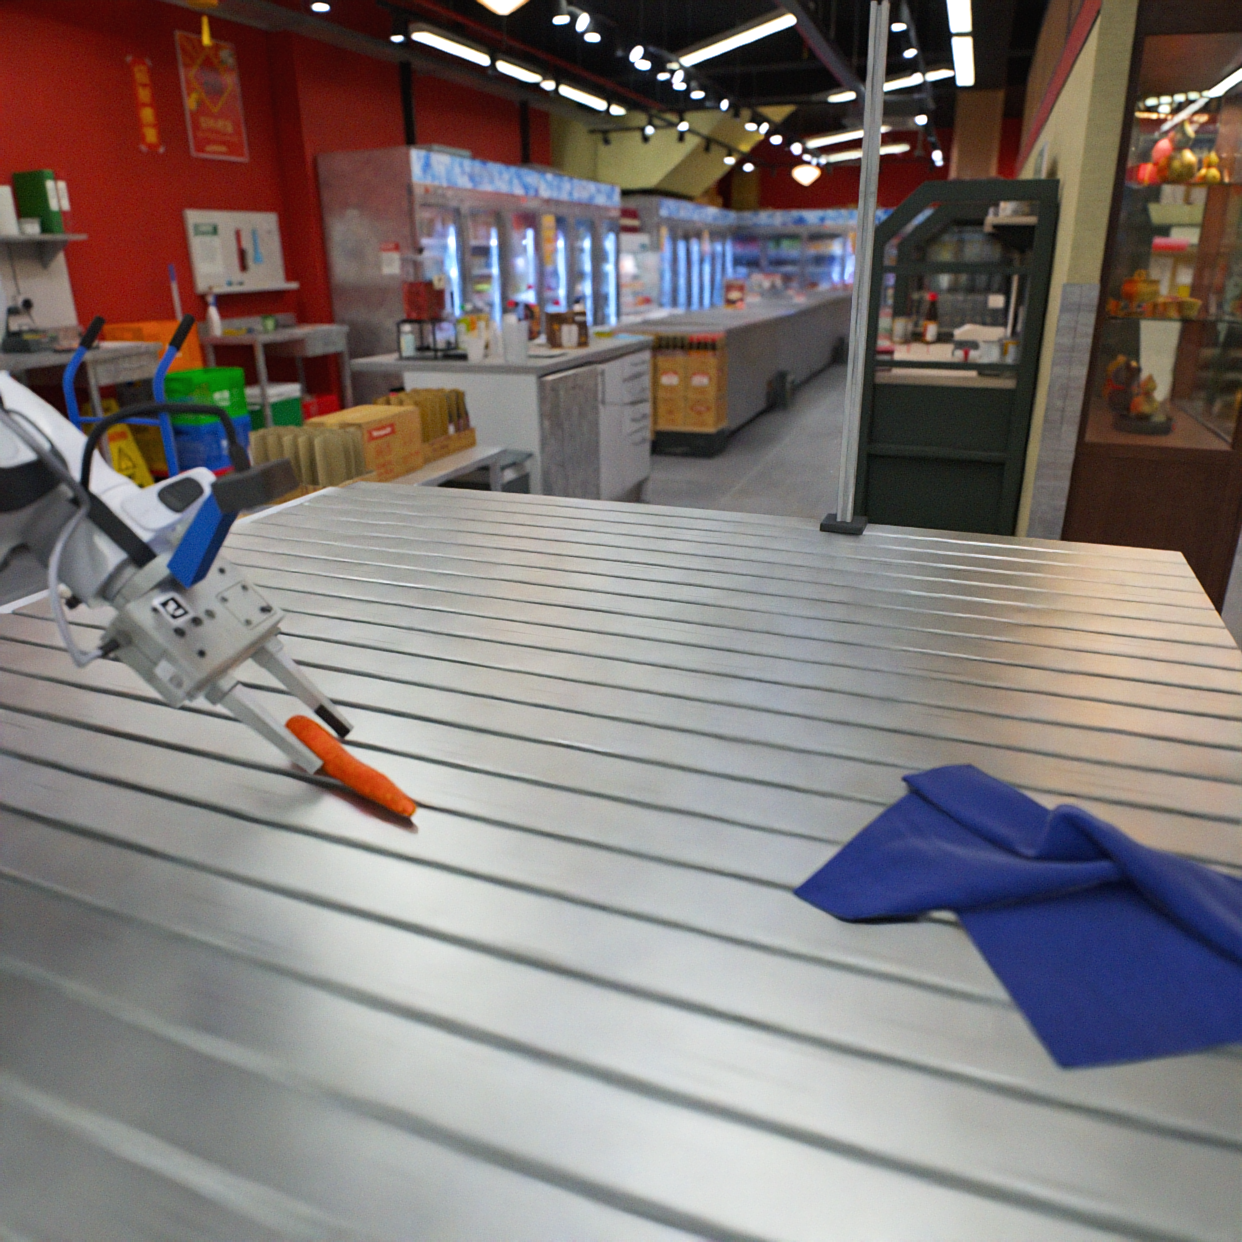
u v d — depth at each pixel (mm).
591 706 797
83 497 611
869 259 1159
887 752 715
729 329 6235
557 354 3748
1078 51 2433
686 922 537
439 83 7620
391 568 1161
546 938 524
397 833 623
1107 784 665
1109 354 3119
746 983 489
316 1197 375
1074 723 755
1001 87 8898
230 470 5296
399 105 7147
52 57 4632
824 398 8640
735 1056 443
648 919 546
